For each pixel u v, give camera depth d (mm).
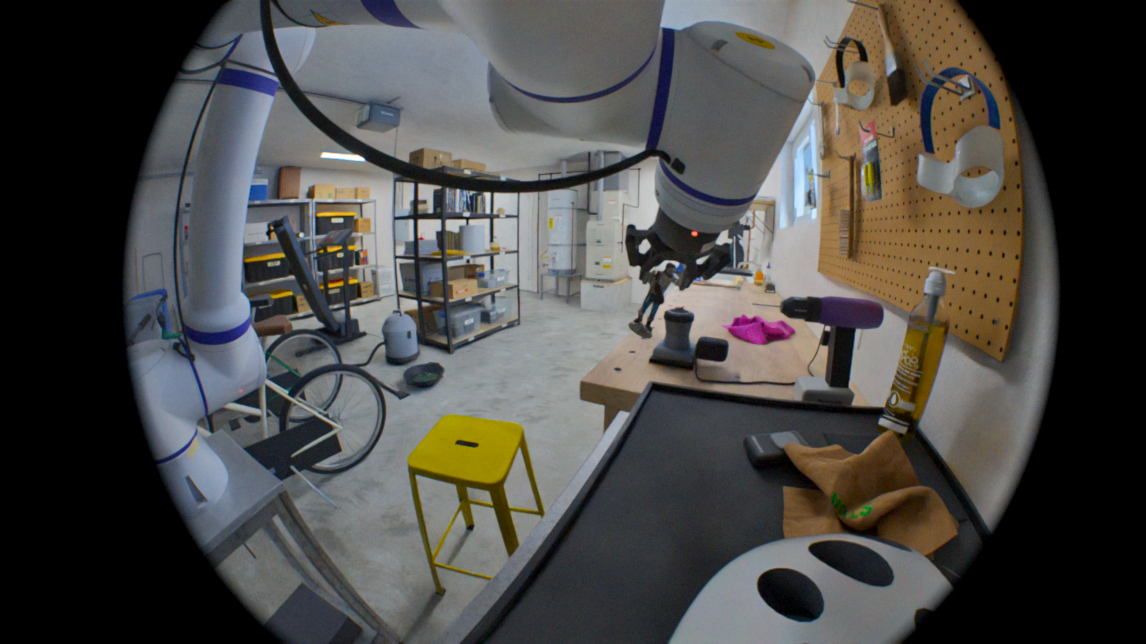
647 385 501
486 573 862
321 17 96
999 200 150
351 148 100
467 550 955
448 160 3244
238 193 289
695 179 236
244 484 290
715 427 392
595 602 162
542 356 3064
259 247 3192
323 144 2905
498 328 3660
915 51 240
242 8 72
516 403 2175
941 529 96
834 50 581
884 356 470
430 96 2266
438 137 3515
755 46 151
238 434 1132
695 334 982
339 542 798
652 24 107
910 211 368
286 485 965
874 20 325
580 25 86
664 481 297
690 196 252
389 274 5325
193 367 251
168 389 188
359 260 4626
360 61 1439
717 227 279
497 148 4322
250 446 726
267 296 1221
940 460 209
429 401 2078
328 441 1108
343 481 1148
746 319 986
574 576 185
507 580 198
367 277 5249
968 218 214
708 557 196
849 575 78
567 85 134
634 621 144
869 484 193
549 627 139
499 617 139
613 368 730
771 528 214
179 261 1909
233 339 332
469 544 987
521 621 141
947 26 141
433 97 2298
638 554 207
